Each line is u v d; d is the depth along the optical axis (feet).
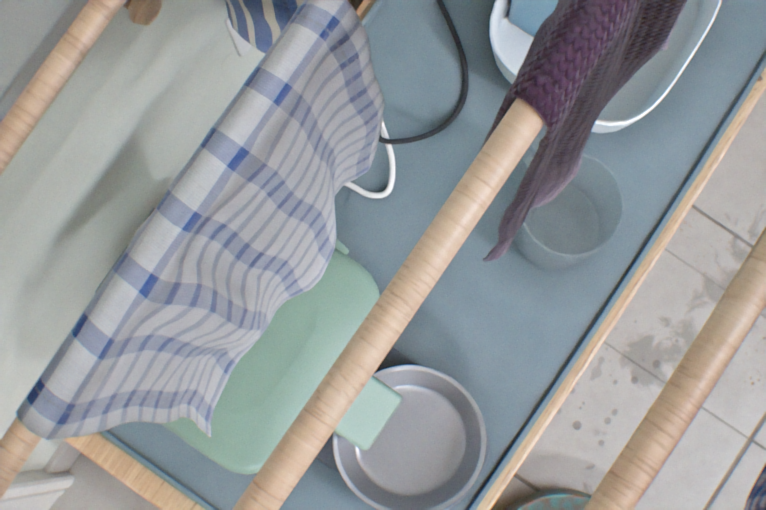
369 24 4.905
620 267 4.755
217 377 2.863
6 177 3.039
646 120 4.842
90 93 3.220
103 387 1.925
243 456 3.342
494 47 4.600
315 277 2.904
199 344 2.327
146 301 1.832
